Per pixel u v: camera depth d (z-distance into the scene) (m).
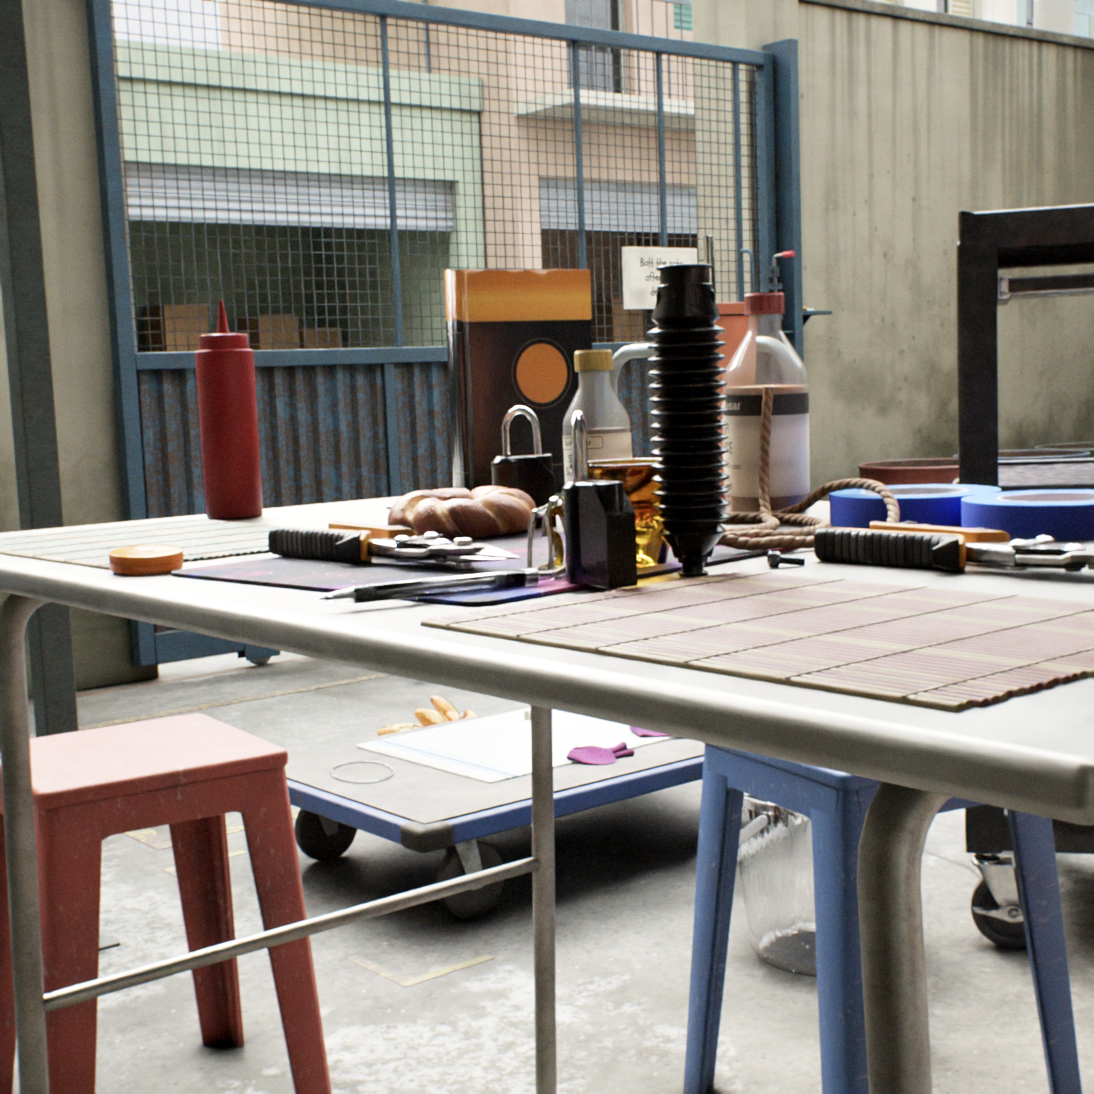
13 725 1.361
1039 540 0.925
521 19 5.385
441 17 5.182
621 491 0.901
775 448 1.289
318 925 1.582
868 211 6.724
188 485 4.748
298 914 1.822
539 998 1.782
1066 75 7.545
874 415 6.831
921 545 0.956
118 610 1.035
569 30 5.517
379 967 2.349
